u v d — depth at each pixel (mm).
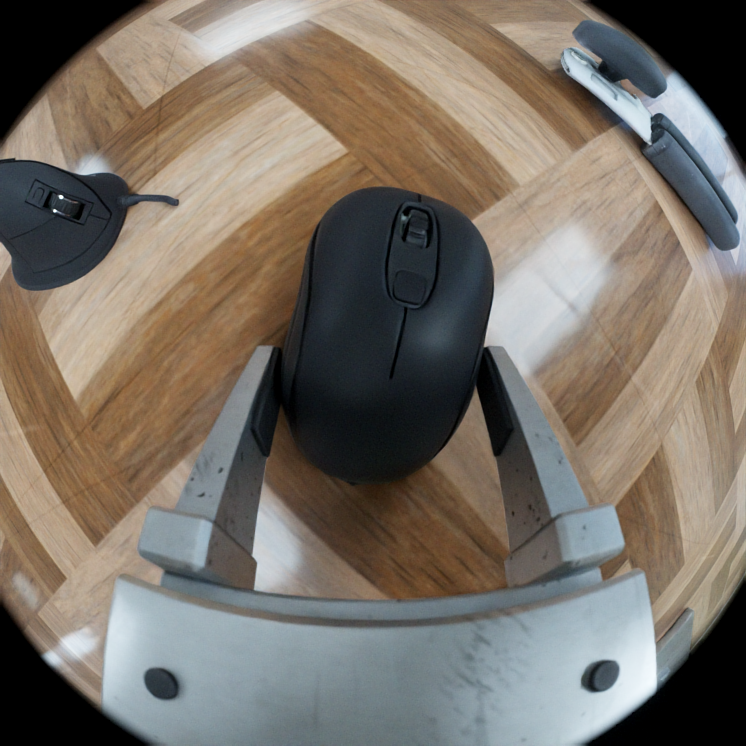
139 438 112
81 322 108
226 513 63
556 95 123
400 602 51
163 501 114
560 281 125
